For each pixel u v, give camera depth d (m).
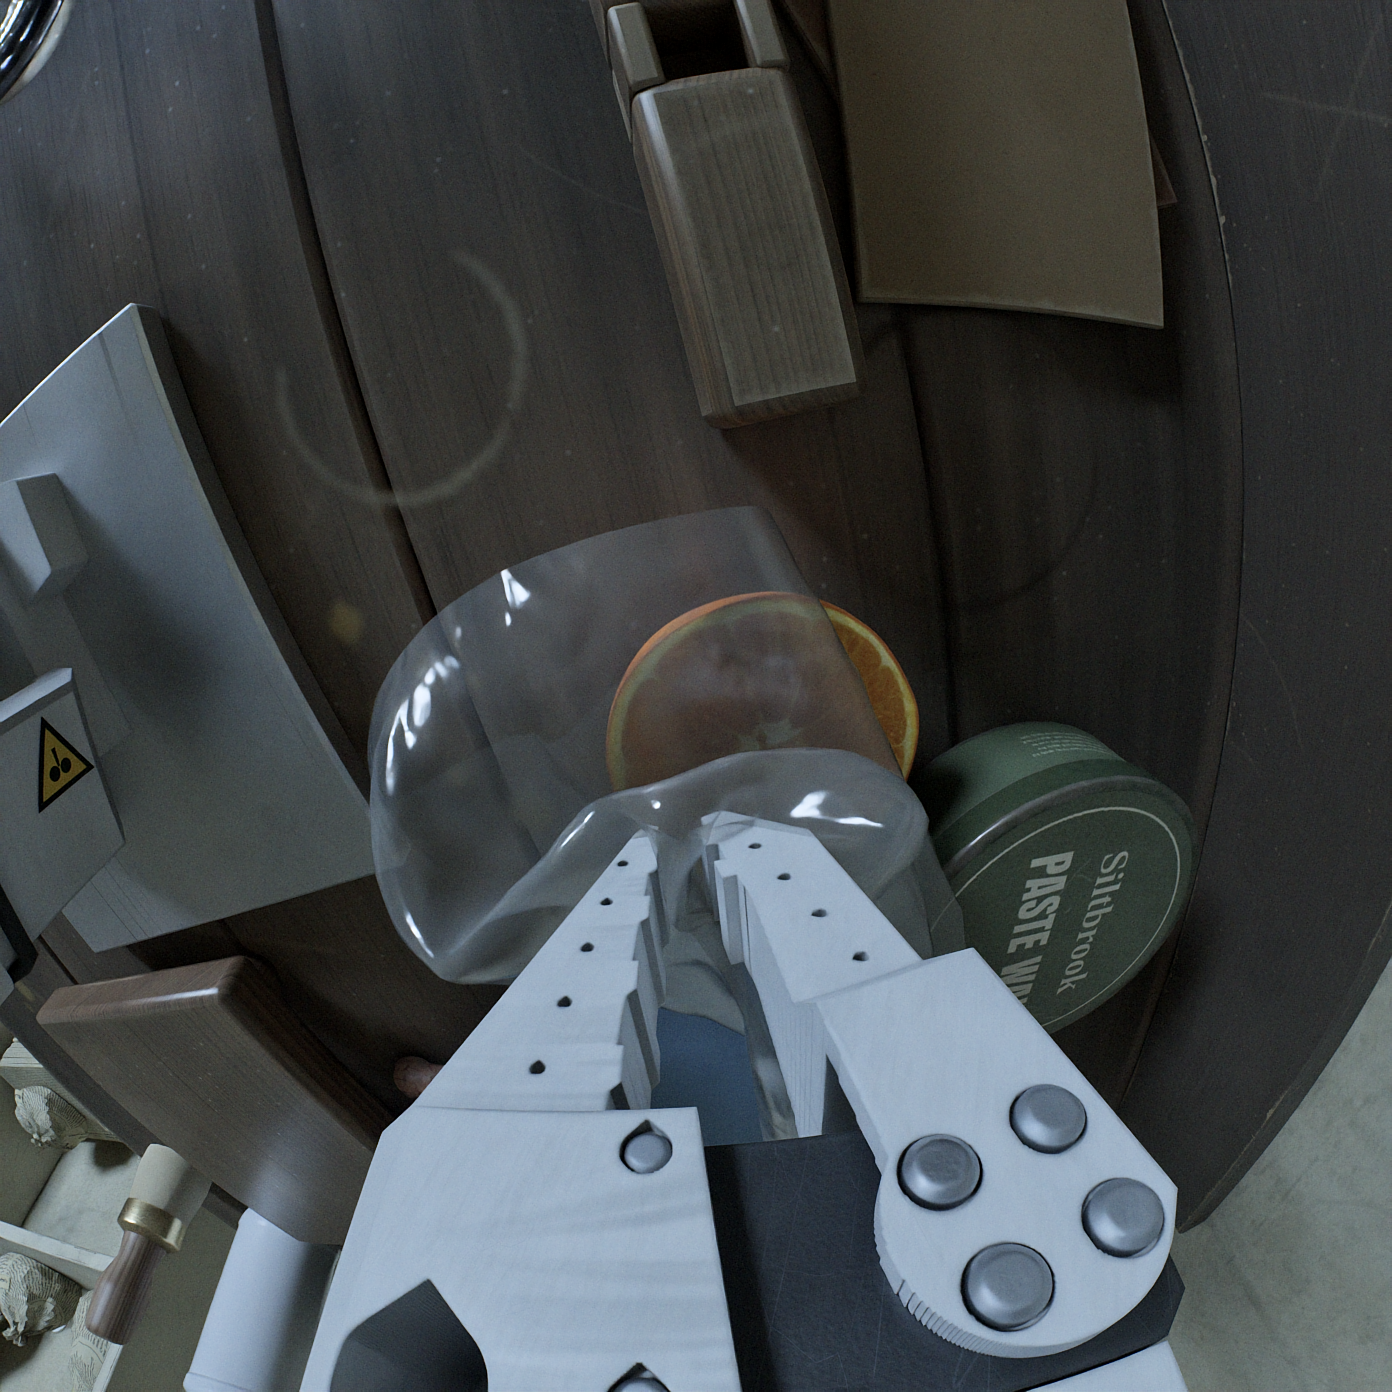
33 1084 0.643
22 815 0.088
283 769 0.154
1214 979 0.210
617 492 0.146
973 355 0.138
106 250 0.101
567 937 0.081
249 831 0.161
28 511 0.104
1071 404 0.144
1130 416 0.146
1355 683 0.127
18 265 0.096
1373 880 0.126
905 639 0.167
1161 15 0.093
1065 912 0.160
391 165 0.108
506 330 0.128
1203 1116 0.216
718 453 0.144
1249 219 0.109
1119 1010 0.255
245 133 0.097
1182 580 0.166
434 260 0.119
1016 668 0.174
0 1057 0.664
